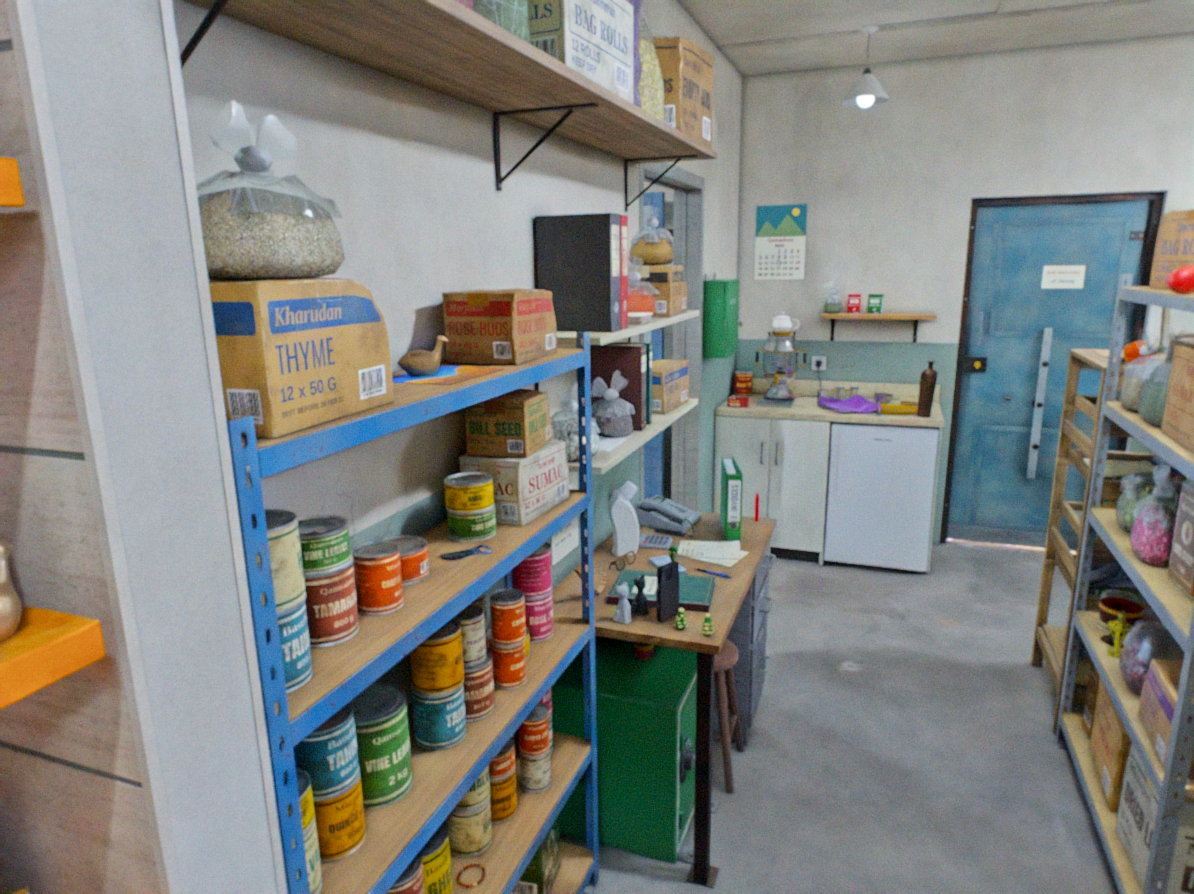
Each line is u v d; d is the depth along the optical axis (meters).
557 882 2.114
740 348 4.970
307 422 1.011
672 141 2.355
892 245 4.523
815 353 4.812
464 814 1.699
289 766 0.994
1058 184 4.169
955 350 4.528
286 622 1.041
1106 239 4.223
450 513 1.627
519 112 1.834
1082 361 3.054
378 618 1.278
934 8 3.390
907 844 2.365
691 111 2.484
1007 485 4.675
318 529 1.176
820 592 4.156
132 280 0.682
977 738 2.878
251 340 0.930
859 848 2.352
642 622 2.173
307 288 0.996
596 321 2.084
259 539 0.919
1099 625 2.604
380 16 1.124
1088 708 2.683
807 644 3.599
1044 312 4.404
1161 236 2.282
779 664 3.426
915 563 4.310
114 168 0.660
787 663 3.433
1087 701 2.698
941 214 4.398
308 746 1.186
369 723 1.318
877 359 4.691
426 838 1.325
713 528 2.922
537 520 1.750
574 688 2.291
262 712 0.863
